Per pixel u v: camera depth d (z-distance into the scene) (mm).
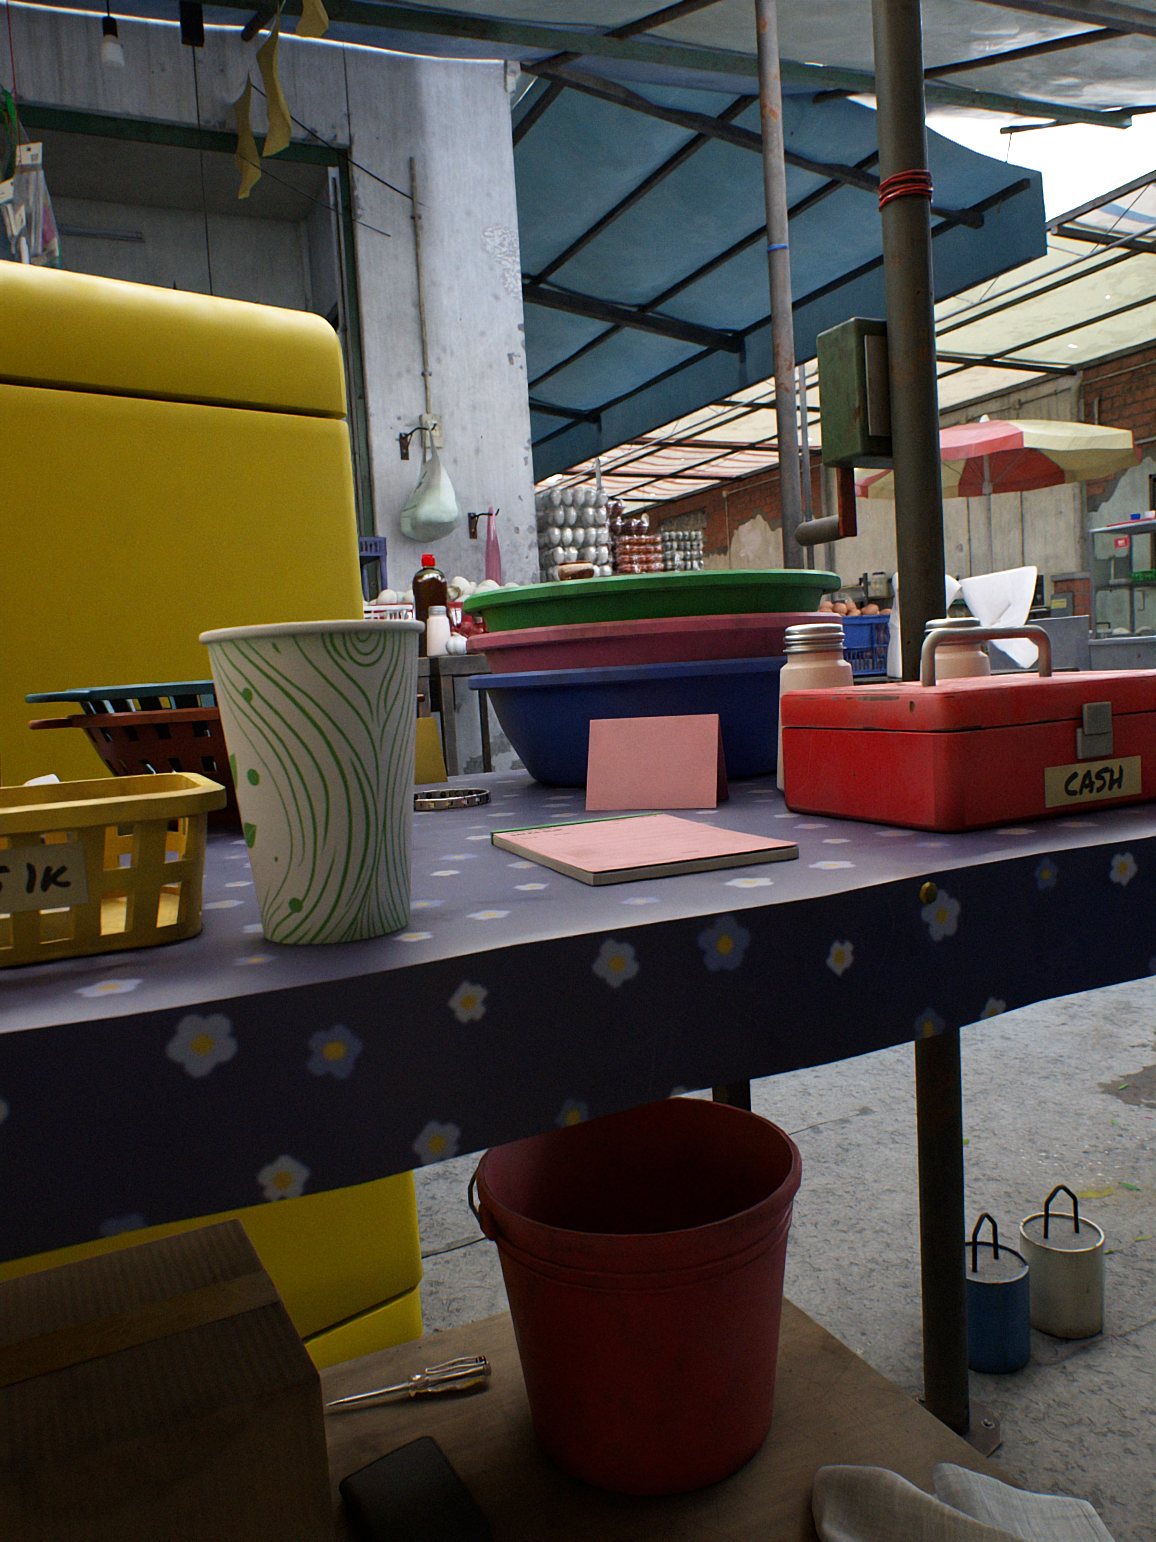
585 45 3454
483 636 851
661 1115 1011
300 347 1296
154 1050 325
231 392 1241
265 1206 1271
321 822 379
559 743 839
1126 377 8211
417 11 3220
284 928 389
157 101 3553
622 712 802
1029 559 9204
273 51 3105
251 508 1258
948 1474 761
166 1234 1195
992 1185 1758
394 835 395
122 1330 720
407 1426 910
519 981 379
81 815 375
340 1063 347
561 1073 384
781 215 2516
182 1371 673
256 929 417
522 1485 835
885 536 10761
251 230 5723
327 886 383
